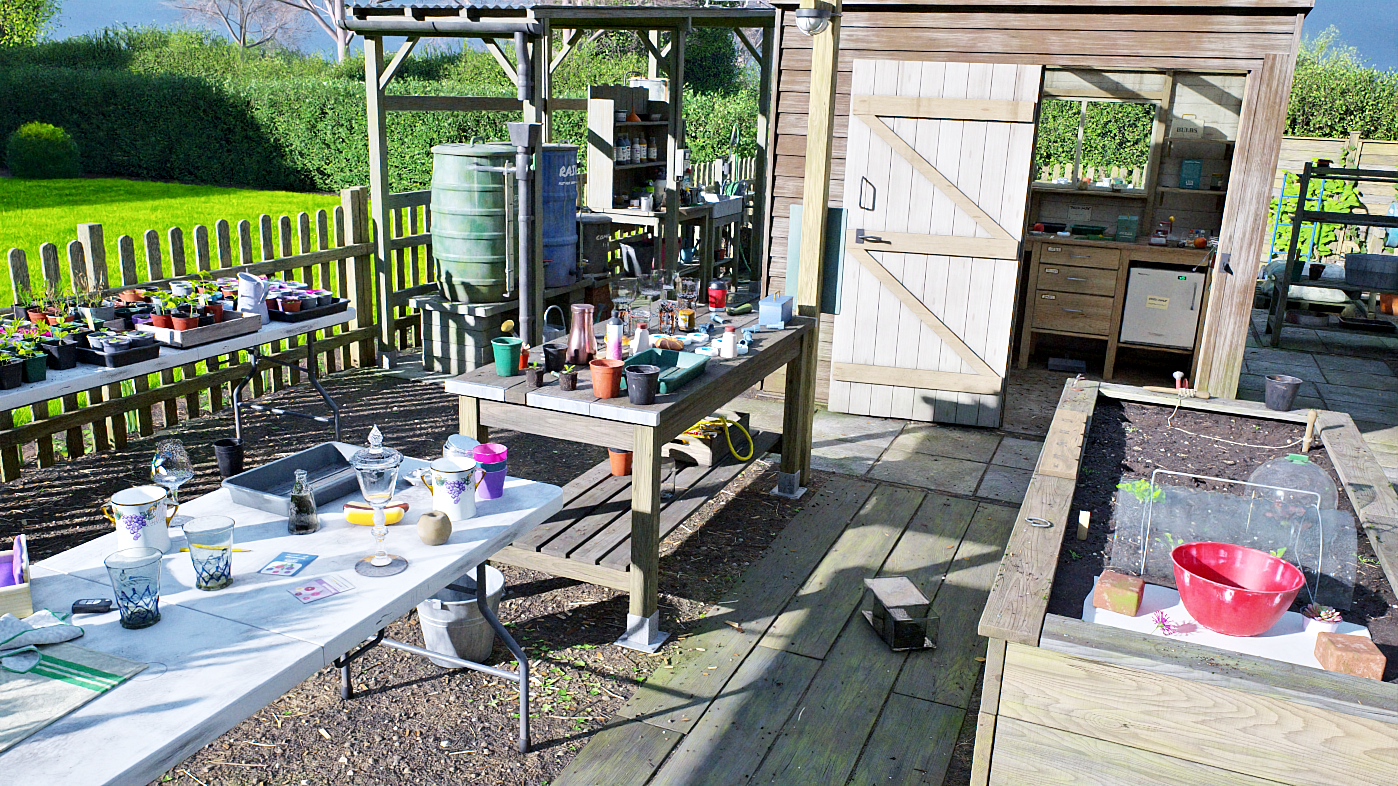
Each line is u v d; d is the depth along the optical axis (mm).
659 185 8346
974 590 3977
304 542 2389
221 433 5383
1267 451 3902
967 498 4904
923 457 5433
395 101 6418
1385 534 2977
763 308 4501
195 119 17212
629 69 21789
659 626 3624
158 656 1902
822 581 4001
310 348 4875
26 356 3514
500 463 2654
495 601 3308
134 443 5187
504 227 6425
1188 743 2288
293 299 4557
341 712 3063
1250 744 2238
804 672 3369
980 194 5613
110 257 9992
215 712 1743
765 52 9148
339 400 6015
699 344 4135
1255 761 2242
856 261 5845
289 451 5166
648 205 8027
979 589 3986
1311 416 3882
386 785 2754
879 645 3548
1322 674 2221
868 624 3687
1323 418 4092
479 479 2659
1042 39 5396
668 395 3429
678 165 7651
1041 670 2376
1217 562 2663
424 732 2984
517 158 5864
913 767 2907
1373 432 6163
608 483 4172
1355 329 8286
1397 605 2711
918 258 5768
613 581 3493
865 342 5949
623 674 3319
